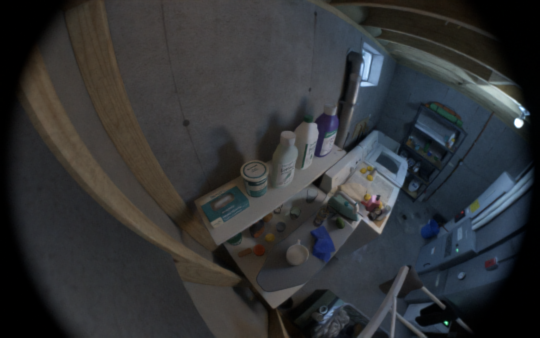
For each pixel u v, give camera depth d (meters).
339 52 0.637
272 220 1.048
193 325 0.089
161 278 0.111
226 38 0.322
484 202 0.521
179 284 0.137
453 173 1.316
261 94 0.533
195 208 0.644
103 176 0.093
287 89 0.595
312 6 0.367
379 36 0.695
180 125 0.405
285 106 0.650
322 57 0.592
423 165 1.863
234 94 0.465
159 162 0.416
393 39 0.620
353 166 1.339
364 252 1.522
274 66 0.485
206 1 0.209
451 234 0.810
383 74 1.318
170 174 0.469
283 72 0.527
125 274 0.064
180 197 0.540
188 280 0.290
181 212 0.549
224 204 0.552
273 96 0.574
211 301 0.325
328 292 0.939
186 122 0.413
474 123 0.765
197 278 0.316
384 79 1.439
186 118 0.406
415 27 0.308
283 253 0.770
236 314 0.398
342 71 0.759
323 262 0.711
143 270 0.091
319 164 0.777
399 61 1.419
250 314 0.541
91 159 0.078
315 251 0.746
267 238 0.896
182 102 0.368
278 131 0.719
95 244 0.051
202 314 0.222
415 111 1.661
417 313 0.568
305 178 0.705
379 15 0.419
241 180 0.700
